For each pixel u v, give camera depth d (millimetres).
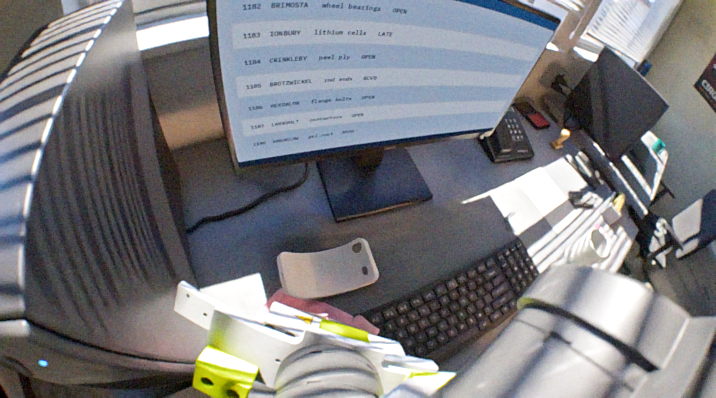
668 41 1532
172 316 192
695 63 1344
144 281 162
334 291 408
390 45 323
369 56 324
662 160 1382
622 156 960
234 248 410
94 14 137
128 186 185
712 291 985
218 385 84
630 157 1139
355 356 114
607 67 934
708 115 1342
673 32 1452
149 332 130
